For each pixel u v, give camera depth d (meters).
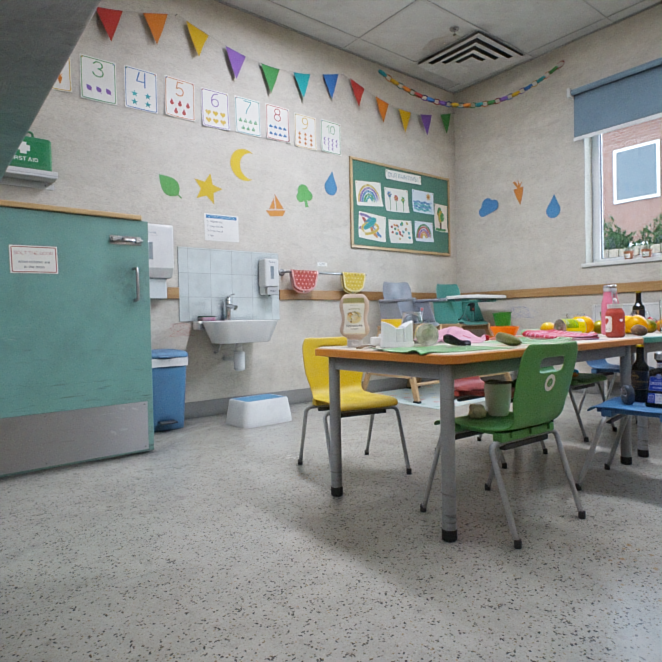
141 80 3.068
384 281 4.051
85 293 2.224
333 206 3.961
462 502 1.680
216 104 3.362
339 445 1.760
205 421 3.139
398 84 4.155
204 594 1.147
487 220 4.595
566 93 4.010
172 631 1.012
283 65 3.681
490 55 4.368
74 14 0.482
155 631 1.013
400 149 4.405
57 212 2.154
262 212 3.577
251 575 1.228
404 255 4.437
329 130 3.933
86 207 2.885
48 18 0.488
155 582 1.205
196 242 3.282
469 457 2.214
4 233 2.033
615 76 3.626
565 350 1.440
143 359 2.384
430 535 1.431
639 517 1.526
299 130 3.764
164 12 3.154
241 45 3.476
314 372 2.168
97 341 2.255
